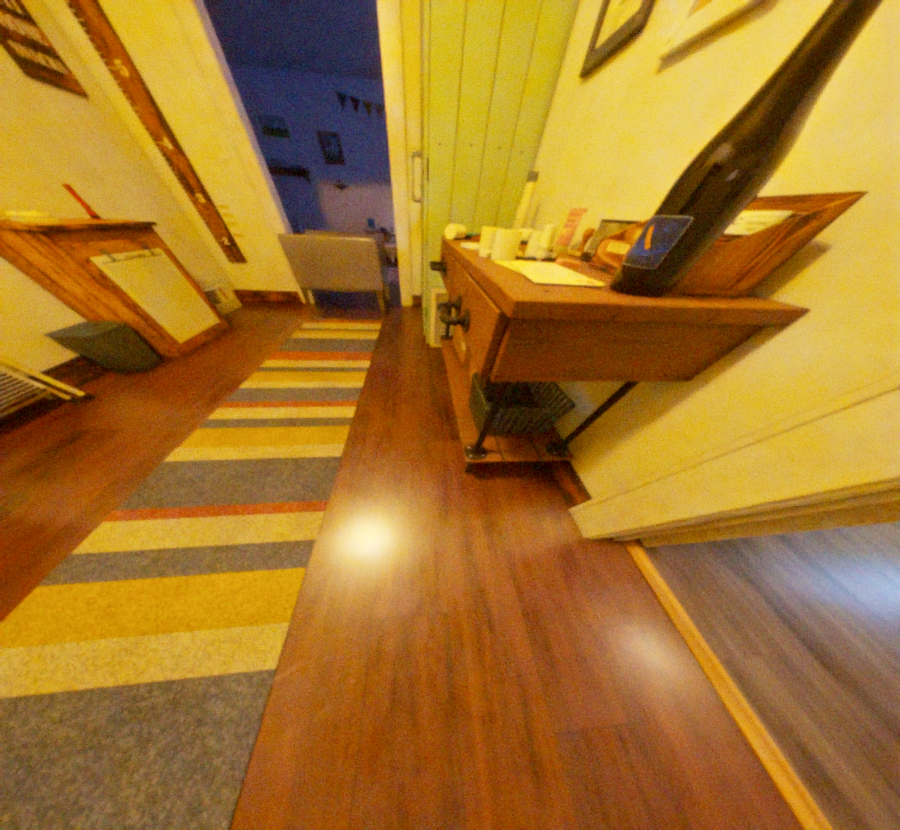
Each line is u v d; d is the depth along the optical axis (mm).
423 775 422
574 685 513
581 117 746
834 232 300
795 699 513
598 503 690
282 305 2367
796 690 524
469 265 519
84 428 1006
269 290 2329
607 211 653
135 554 659
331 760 429
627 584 663
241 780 409
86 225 1053
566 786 421
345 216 4582
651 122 527
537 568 683
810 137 316
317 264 1824
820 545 774
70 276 1083
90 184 1287
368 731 455
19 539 676
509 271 427
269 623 564
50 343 1135
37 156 1108
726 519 470
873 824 407
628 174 587
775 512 405
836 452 293
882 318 270
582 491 758
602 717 482
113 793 394
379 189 4290
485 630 575
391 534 736
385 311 2379
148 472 860
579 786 422
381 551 697
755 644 579
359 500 817
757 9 362
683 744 461
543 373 416
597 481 712
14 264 1029
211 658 516
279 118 3556
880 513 355
